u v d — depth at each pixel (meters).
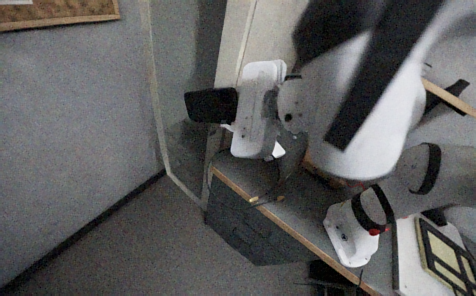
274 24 0.372
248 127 0.282
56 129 0.518
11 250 0.549
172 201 1.309
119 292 0.801
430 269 0.368
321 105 0.116
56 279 0.735
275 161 0.587
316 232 0.452
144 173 1.205
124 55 0.584
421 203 0.275
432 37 0.058
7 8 0.245
